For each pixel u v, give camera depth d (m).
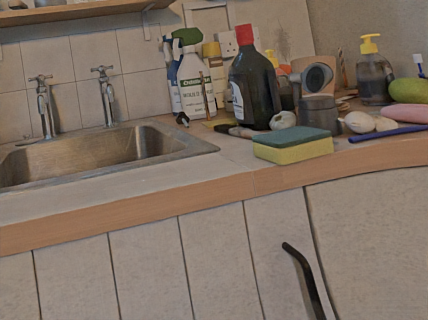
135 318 0.427
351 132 0.559
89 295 0.419
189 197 0.436
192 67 0.893
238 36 0.694
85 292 0.419
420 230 0.498
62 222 0.407
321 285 0.472
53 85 1.005
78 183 0.507
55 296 0.412
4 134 0.974
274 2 1.154
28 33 1.009
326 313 0.470
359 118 0.525
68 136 0.912
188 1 1.102
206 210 0.451
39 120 0.993
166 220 0.441
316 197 0.477
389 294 0.483
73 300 0.416
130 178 0.493
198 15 1.105
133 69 1.050
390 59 0.911
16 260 0.407
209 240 0.449
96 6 0.897
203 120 0.860
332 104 0.558
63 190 0.486
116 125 0.939
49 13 0.883
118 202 0.420
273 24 1.146
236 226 0.457
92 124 1.018
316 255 0.481
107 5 0.902
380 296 0.481
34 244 0.401
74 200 0.440
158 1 0.947
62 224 0.407
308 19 1.172
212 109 0.890
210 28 1.109
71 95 1.012
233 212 0.457
